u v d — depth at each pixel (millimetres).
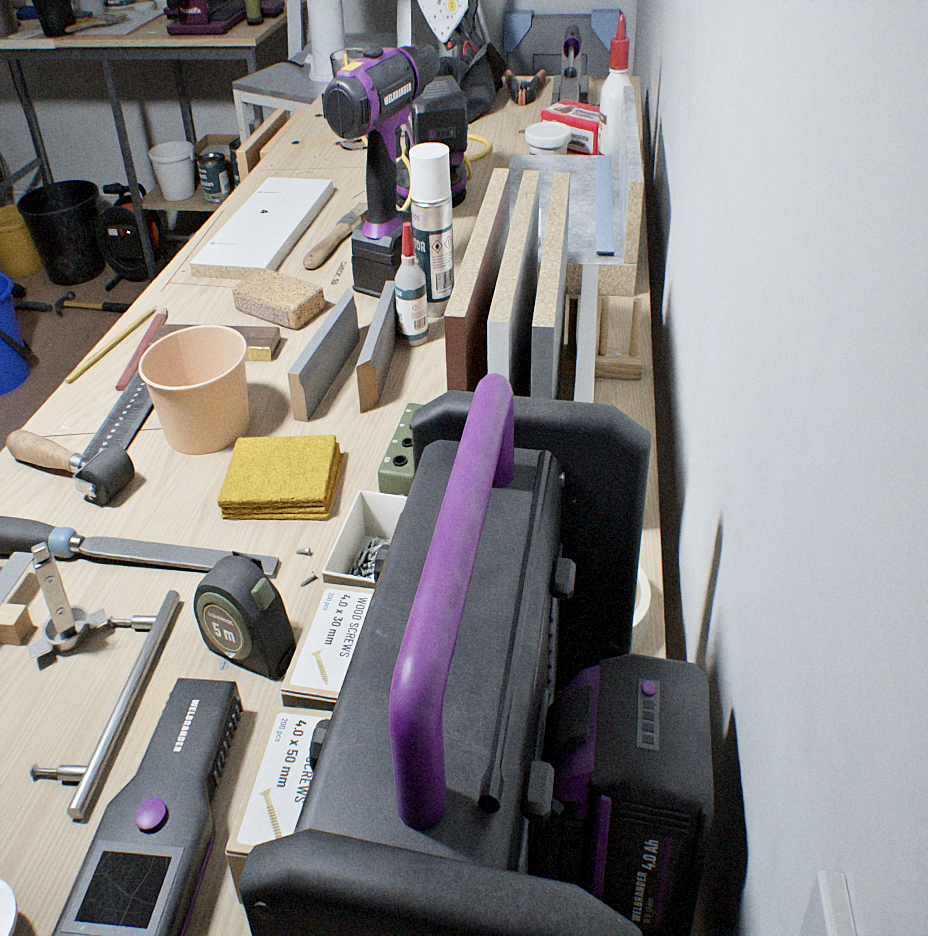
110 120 3511
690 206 838
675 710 437
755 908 389
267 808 517
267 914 318
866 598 263
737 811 442
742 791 433
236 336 904
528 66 2998
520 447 530
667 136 1194
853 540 278
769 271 438
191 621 704
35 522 769
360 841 318
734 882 440
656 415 1113
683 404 802
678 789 405
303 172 1488
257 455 832
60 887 539
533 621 425
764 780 386
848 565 282
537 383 680
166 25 2849
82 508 822
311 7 2161
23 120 3587
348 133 975
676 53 1117
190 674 662
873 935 241
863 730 259
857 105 301
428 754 322
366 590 650
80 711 641
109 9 3103
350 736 377
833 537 301
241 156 1592
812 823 307
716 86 691
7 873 548
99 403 960
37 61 3447
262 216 1295
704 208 725
